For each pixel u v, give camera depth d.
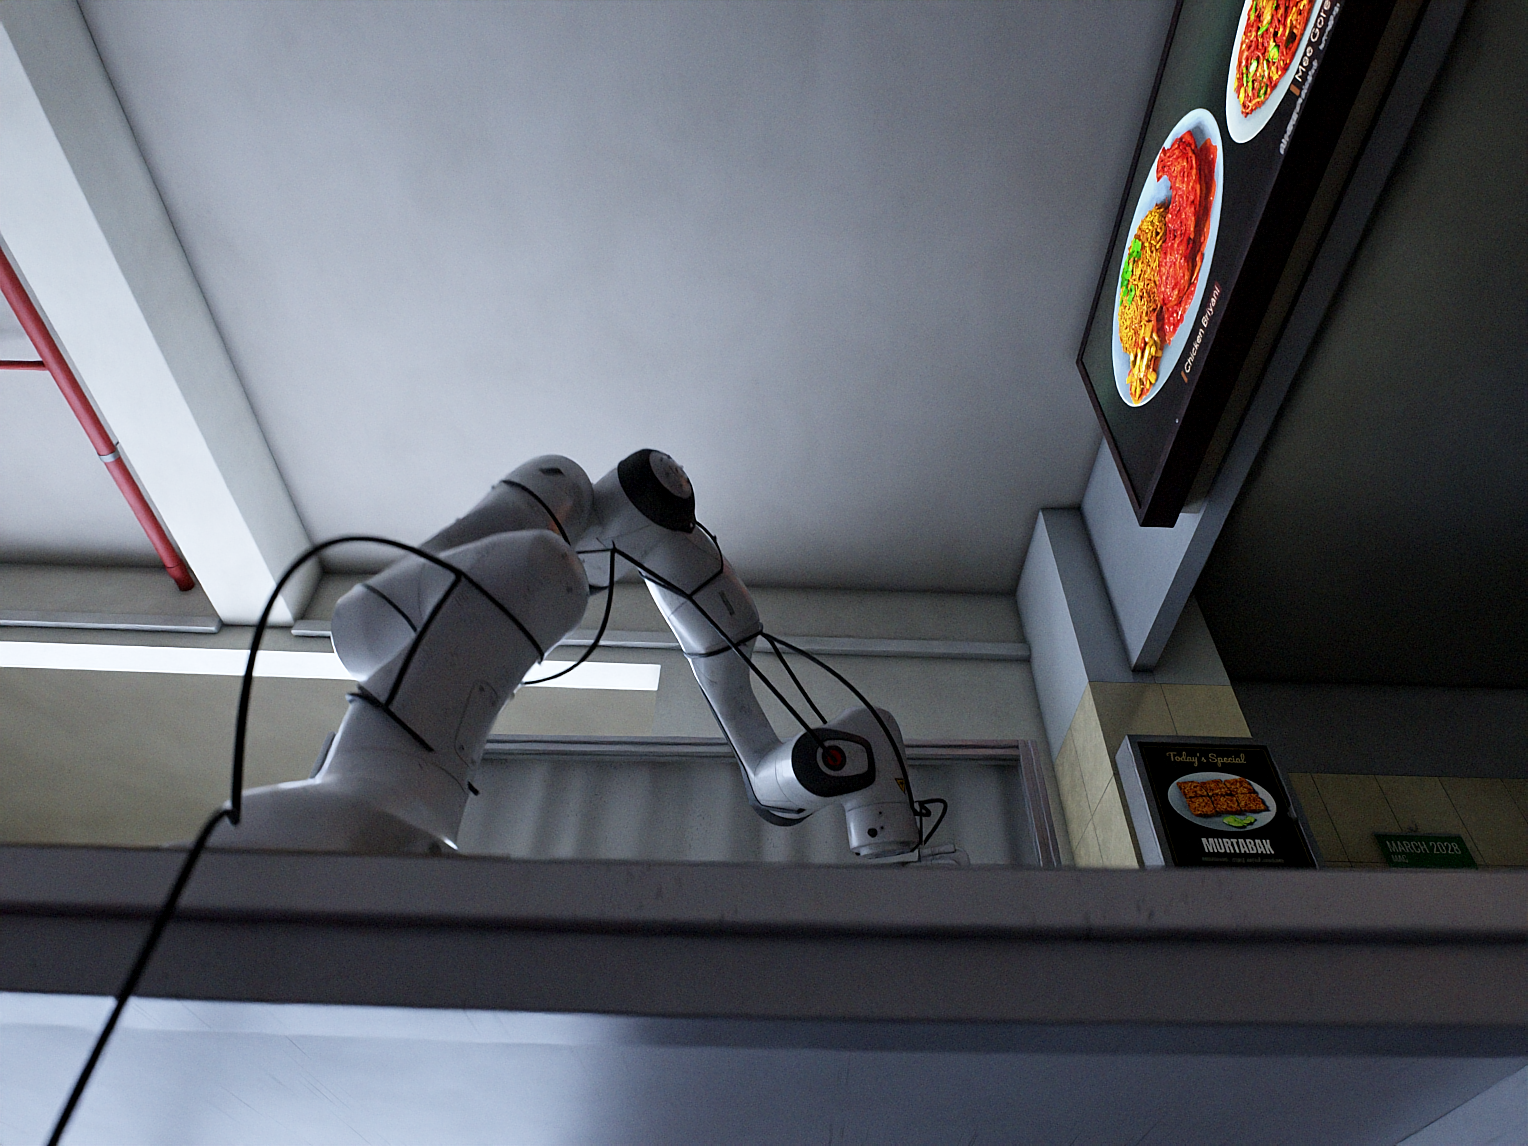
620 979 0.444
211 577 2.988
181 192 2.360
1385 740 2.879
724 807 1.942
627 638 3.098
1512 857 2.594
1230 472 2.052
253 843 0.509
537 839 1.898
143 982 0.446
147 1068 0.654
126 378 2.453
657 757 2.004
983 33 2.055
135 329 2.347
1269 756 2.230
